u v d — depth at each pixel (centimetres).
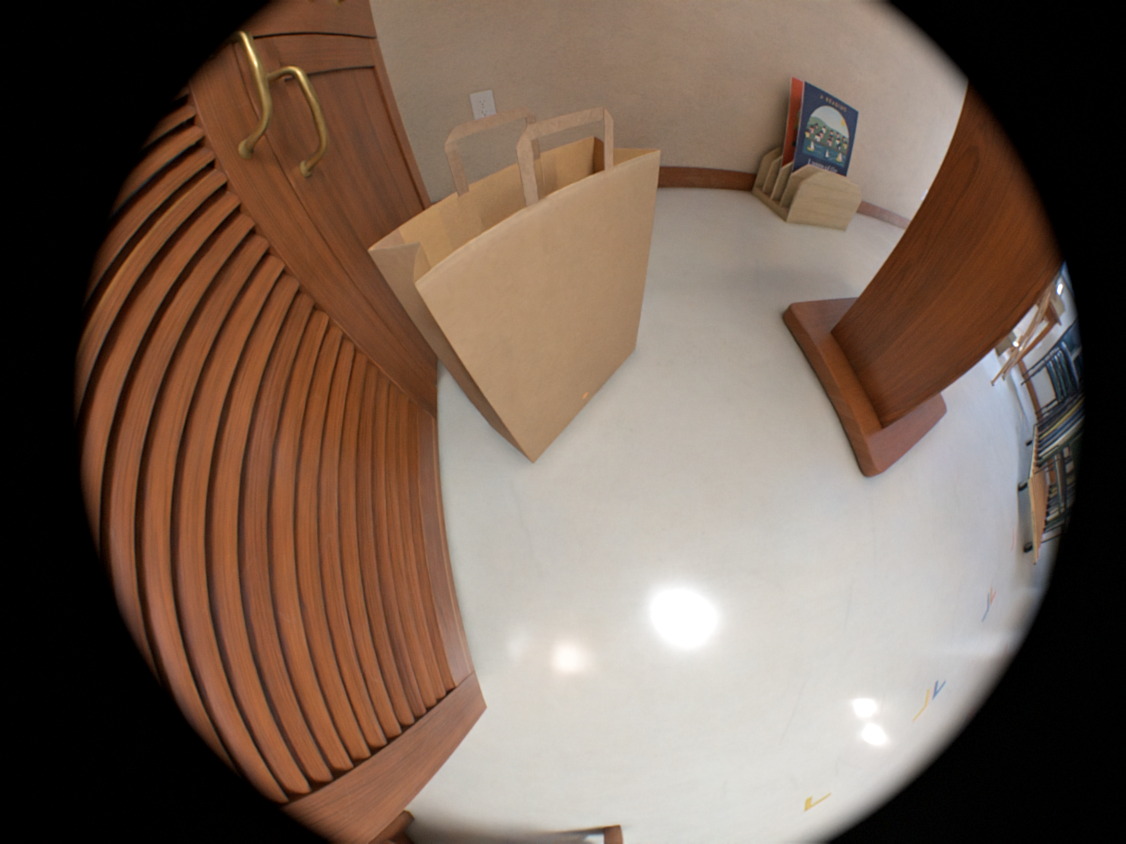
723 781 19.5
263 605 8.3
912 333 33.5
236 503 9.4
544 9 32.5
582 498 49.4
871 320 43.8
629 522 47.2
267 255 14.1
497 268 21.2
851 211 83.1
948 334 24.5
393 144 37.5
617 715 31.3
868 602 33.5
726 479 49.4
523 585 43.0
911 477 43.8
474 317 22.3
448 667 24.9
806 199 79.9
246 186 8.9
